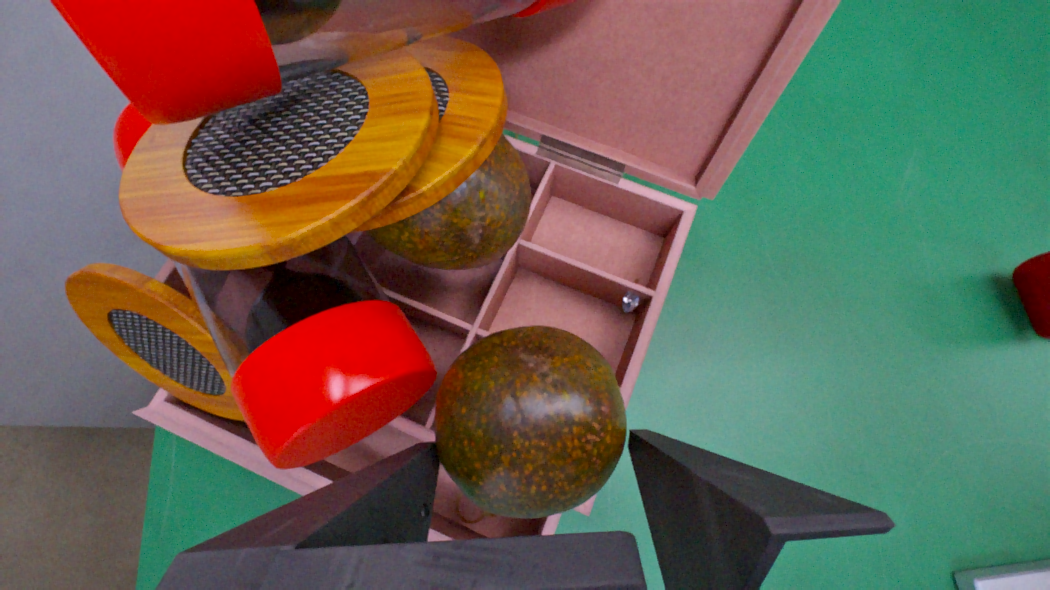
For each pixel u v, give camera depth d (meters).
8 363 0.553
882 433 0.302
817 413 0.306
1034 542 0.284
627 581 0.055
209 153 0.132
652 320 0.219
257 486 0.288
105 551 0.902
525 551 0.059
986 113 0.381
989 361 0.318
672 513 0.112
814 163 0.364
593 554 0.058
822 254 0.340
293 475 0.232
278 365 0.142
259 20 0.097
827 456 0.298
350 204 0.111
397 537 0.111
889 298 0.331
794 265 0.338
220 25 0.093
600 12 0.195
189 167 0.130
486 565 0.058
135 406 0.756
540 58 0.221
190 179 0.128
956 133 0.374
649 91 0.213
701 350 0.318
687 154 0.230
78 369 0.638
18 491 0.932
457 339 0.250
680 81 0.205
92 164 0.545
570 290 0.259
